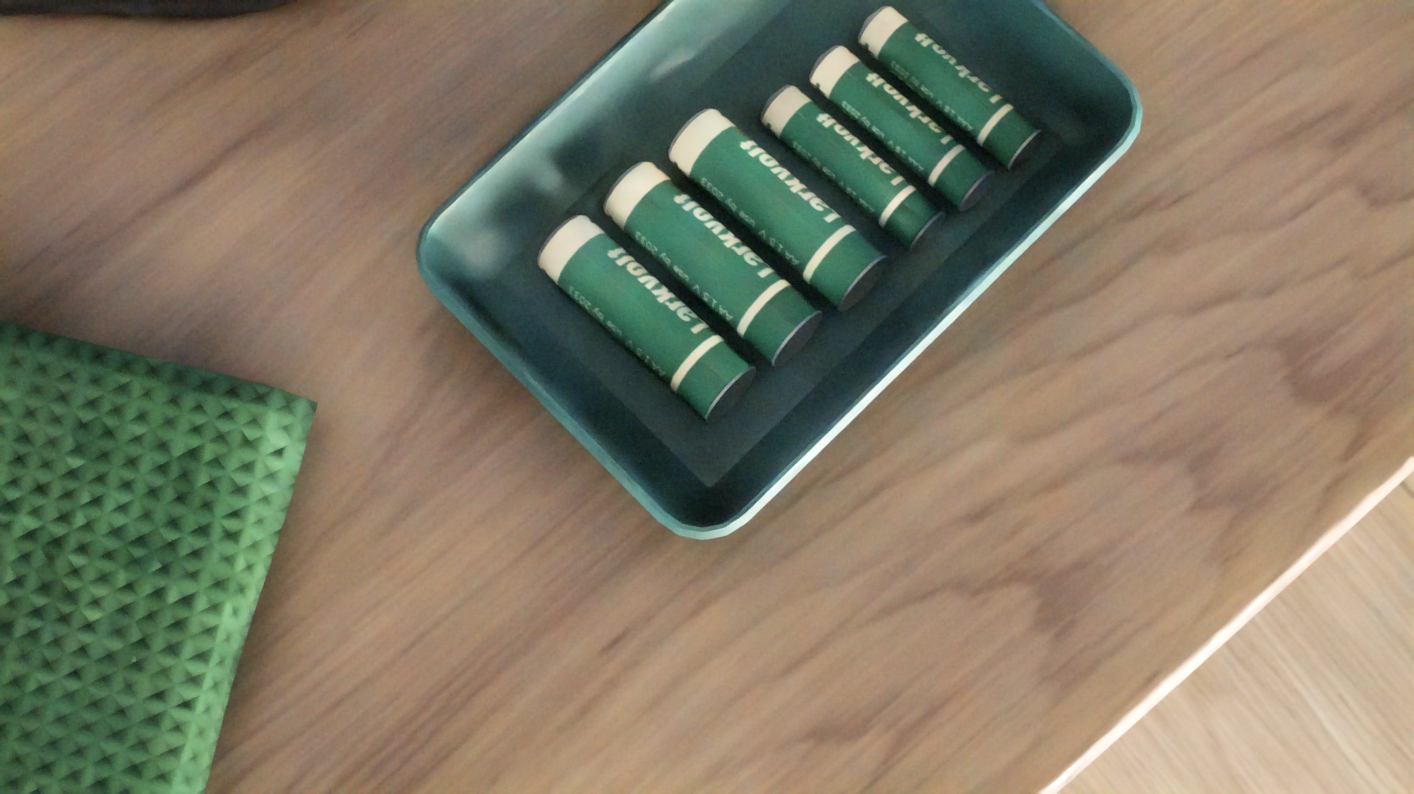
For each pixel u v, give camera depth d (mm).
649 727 383
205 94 427
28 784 374
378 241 415
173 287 415
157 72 429
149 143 425
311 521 399
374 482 401
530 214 408
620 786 381
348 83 425
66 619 383
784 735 381
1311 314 395
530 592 392
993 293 401
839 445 395
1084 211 405
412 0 429
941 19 413
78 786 374
